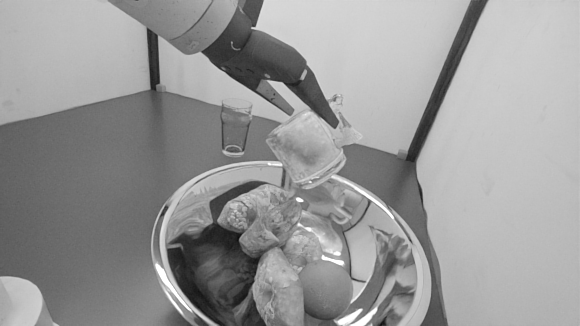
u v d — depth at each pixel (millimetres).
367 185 790
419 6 824
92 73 951
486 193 461
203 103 1169
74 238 466
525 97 432
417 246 413
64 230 477
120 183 614
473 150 540
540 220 318
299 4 923
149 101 1087
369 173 857
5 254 420
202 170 717
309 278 363
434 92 874
